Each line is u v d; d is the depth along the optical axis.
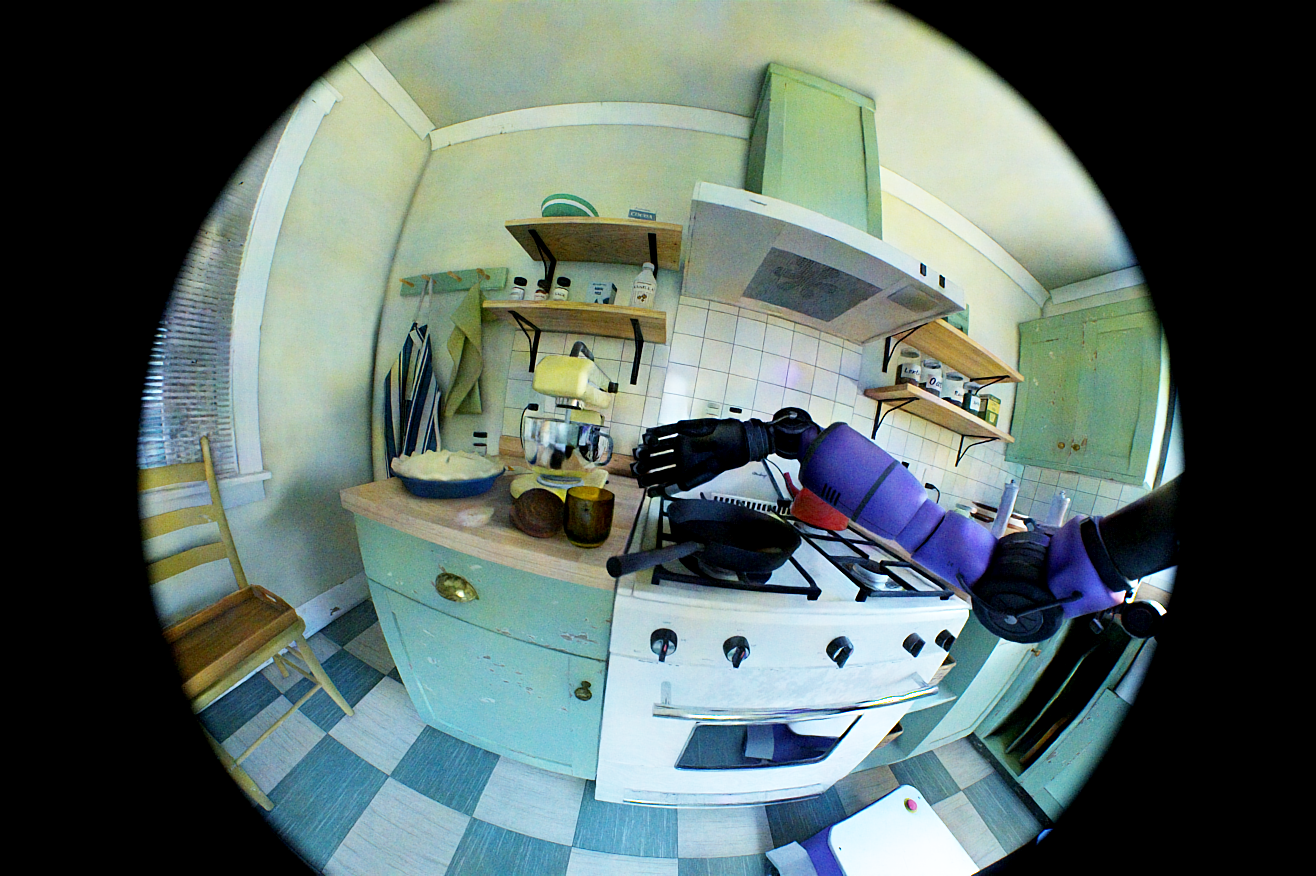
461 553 0.381
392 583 0.405
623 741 0.410
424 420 0.915
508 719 0.486
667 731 0.398
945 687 0.532
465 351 0.827
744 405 0.918
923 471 0.945
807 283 0.671
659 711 0.310
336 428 0.768
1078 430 0.510
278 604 0.352
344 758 0.338
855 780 0.572
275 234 0.286
